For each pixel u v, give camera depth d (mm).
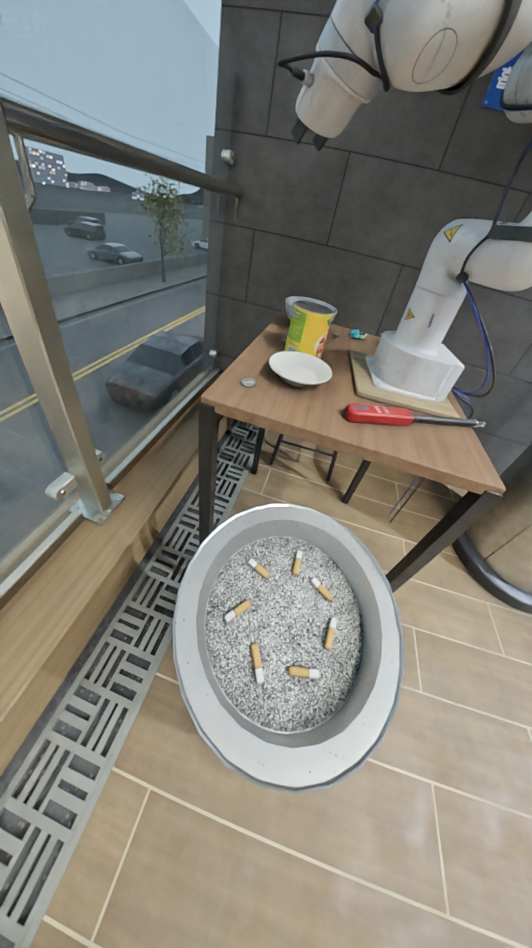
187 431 1056
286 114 825
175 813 447
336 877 420
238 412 372
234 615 287
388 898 410
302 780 184
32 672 452
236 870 411
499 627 808
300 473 1215
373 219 921
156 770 483
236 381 423
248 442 1333
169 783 473
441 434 407
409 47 196
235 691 241
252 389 413
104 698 547
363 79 245
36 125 327
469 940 388
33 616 516
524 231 280
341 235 973
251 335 1279
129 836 419
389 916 397
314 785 182
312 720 233
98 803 440
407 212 885
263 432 1020
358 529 1029
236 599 306
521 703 658
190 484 1025
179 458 939
